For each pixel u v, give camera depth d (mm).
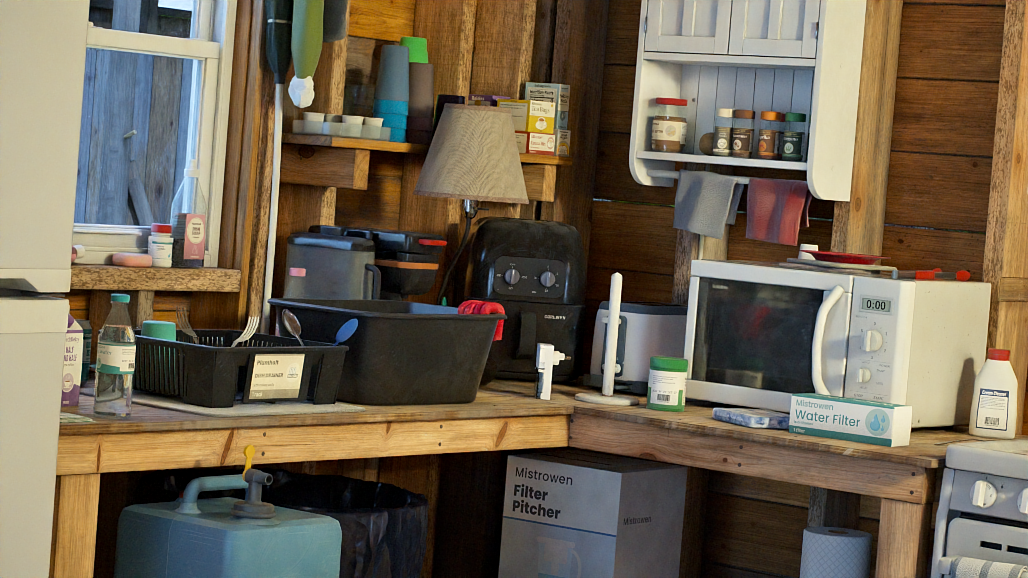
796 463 4820
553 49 6090
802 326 5541
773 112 5513
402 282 5276
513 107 5880
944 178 5566
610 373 5261
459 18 5830
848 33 5473
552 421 5109
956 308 5171
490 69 6056
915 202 5610
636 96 5703
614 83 6129
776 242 5498
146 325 4592
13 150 3789
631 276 6090
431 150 5453
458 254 5528
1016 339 5384
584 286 5623
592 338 6160
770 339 5558
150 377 4582
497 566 6143
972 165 5523
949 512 4624
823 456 4783
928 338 5094
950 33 5562
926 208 5592
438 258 5337
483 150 5398
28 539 3896
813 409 4886
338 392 4818
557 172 6045
